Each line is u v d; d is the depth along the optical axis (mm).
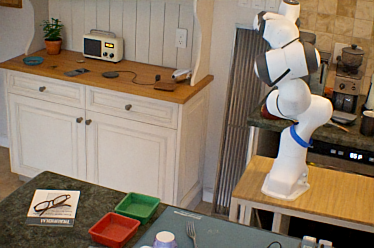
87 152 3291
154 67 3367
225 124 3277
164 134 3036
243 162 3282
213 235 1676
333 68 2988
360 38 2873
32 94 3313
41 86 3260
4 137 4136
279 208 2101
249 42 3137
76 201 1805
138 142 3121
